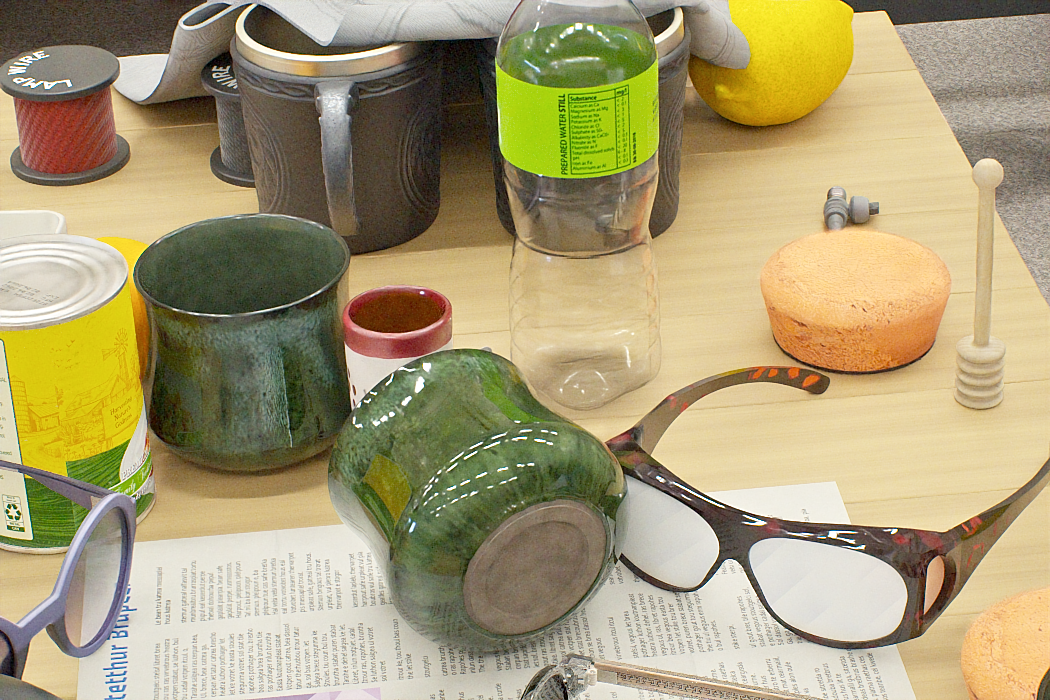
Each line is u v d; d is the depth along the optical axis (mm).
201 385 1080
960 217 1284
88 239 1078
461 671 990
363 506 981
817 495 1081
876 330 1144
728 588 1028
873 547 967
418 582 951
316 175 1250
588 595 985
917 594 968
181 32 1312
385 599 1031
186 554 1062
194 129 1400
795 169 1334
